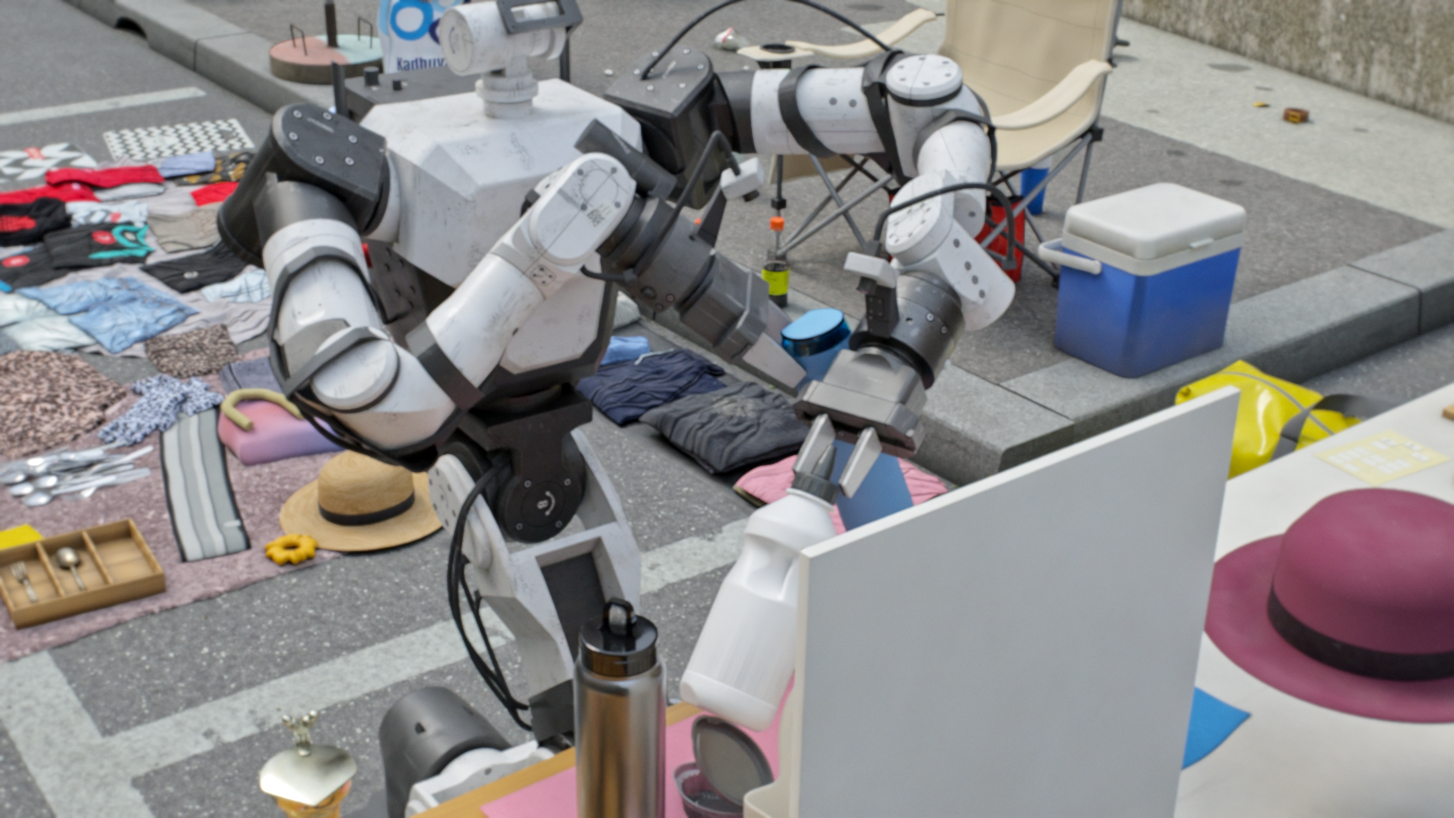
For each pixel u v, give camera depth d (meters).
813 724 1.069
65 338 4.276
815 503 1.503
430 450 1.562
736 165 1.562
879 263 1.491
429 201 1.685
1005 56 4.423
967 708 1.165
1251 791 1.625
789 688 1.757
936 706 1.142
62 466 3.665
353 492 3.437
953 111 1.767
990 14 4.453
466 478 1.892
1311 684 1.424
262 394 3.840
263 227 1.623
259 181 1.651
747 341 1.590
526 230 1.523
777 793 1.378
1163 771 1.359
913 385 1.540
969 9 4.522
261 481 3.656
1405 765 1.665
